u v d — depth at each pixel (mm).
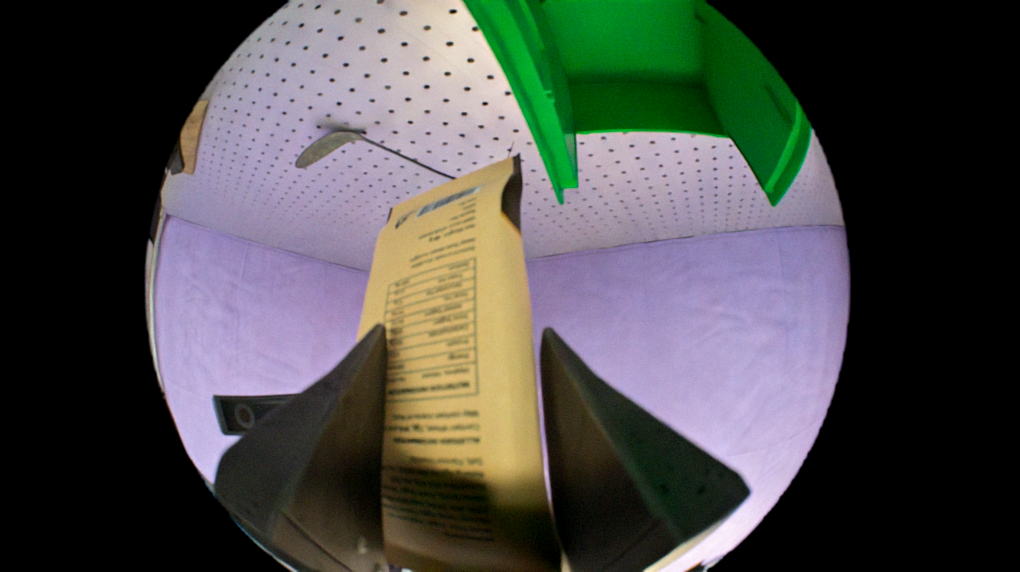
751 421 363
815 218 278
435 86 226
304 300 738
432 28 158
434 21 151
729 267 456
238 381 530
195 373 398
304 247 675
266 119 218
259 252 628
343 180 381
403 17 141
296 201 429
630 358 552
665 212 435
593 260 633
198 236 447
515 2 66
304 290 741
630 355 553
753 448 336
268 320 639
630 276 582
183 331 383
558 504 68
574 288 649
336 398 54
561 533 62
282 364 659
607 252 623
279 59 138
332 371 62
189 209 349
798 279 344
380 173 371
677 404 473
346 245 664
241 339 563
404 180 395
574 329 631
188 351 390
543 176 376
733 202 356
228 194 355
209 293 482
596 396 61
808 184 208
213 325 486
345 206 464
